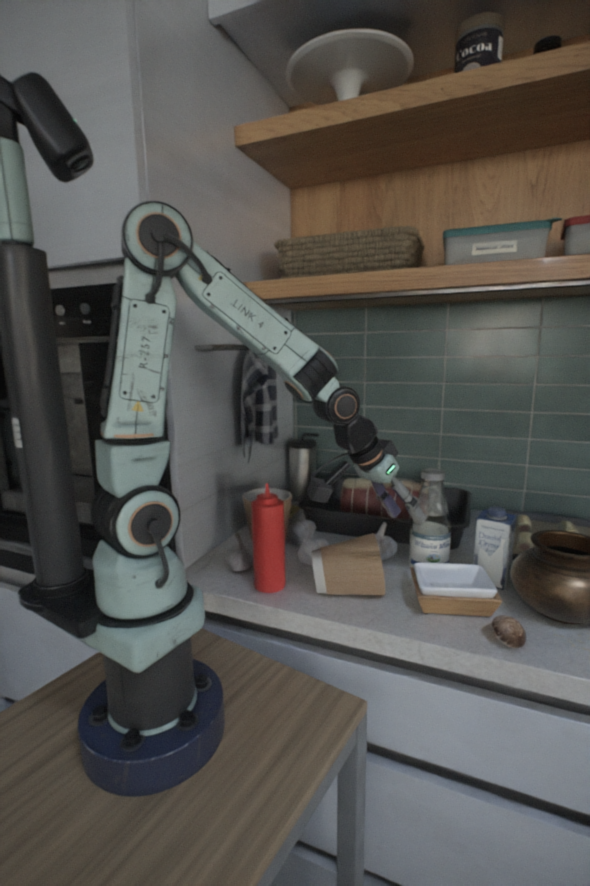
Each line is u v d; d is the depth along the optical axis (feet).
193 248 1.509
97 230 2.427
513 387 3.512
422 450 3.882
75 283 2.756
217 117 2.849
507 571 2.549
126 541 1.520
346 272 3.058
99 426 2.703
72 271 2.747
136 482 1.548
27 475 1.617
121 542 1.517
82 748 1.648
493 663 2.003
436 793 2.293
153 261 1.438
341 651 2.528
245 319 1.610
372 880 2.626
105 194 2.362
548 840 2.108
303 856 2.755
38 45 2.344
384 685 2.287
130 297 1.460
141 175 2.292
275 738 1.813
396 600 2.468
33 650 3.426
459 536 3.016
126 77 2.183
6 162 1.436
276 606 2.427
